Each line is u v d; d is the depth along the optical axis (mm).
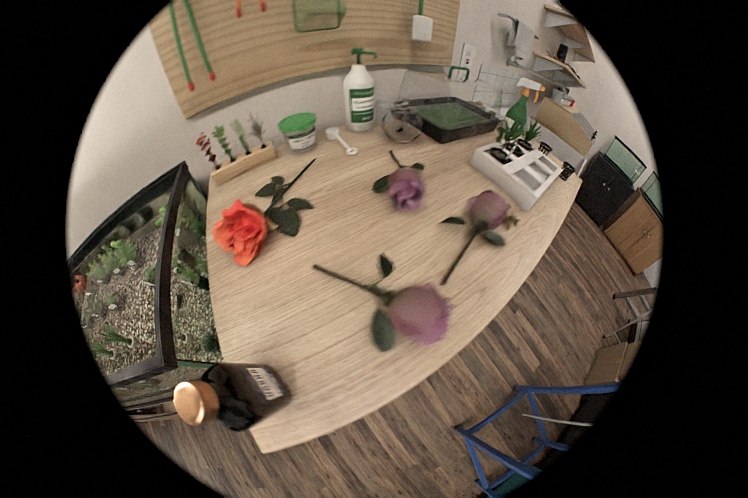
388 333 211
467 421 666
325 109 493
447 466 512
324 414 162
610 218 1299
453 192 362
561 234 1355
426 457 567
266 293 250
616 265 1075
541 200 357
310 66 367
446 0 315
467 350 912
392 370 194
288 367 194
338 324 228
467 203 345
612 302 869
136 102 187
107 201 244
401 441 640
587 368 641
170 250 205
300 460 557
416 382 184
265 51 288
